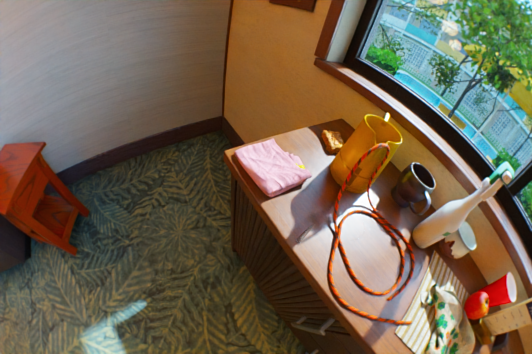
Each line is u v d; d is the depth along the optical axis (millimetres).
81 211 787
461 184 339
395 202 416
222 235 1042
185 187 1186
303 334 553
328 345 397
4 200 213
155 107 1100
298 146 469
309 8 507
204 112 1400
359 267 295
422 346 192
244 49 945
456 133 396
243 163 379
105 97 804
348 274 284
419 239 334
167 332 626
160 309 691
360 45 541
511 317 116
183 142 1439
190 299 772
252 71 965
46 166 494
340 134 551
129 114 1000
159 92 1043
